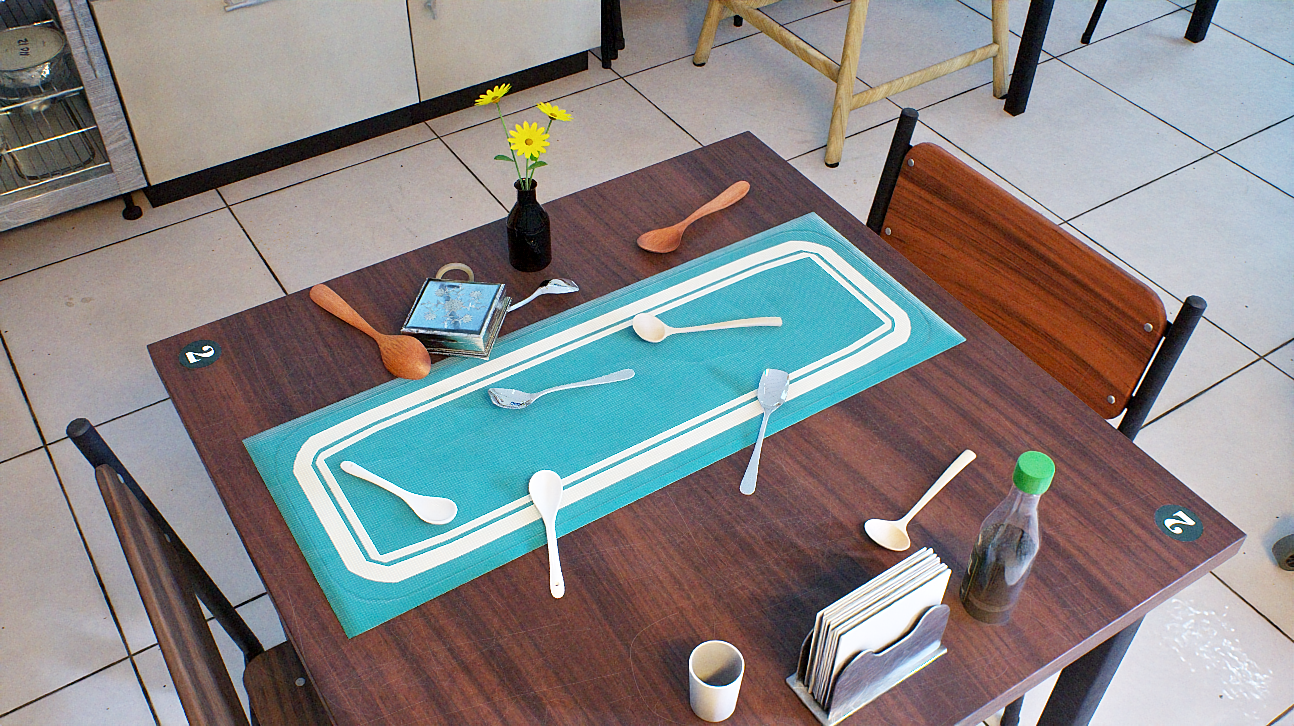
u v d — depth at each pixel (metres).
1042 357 1.422
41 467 2.159
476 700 1.007
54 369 2.337
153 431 2.226
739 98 3.075
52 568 2.004
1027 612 1.079
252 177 2.796
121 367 2.344
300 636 1.048
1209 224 2.731
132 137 2.536
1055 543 1.135
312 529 1.129
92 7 2.314
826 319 1.351
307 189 2.766
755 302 1.369
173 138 2.556
